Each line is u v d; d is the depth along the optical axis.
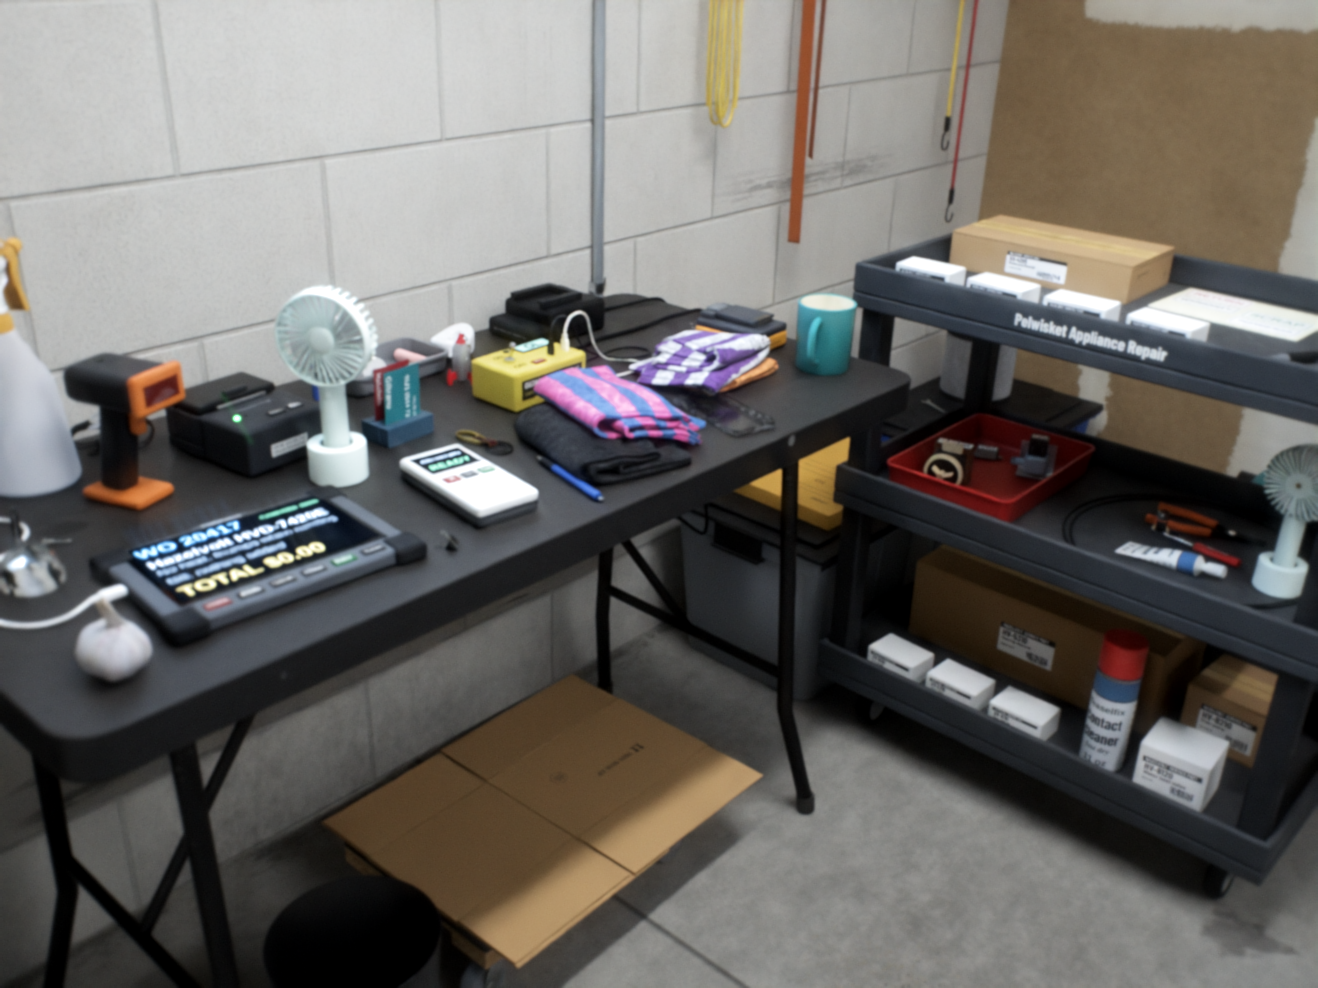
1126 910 1.901
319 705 1.979
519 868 1.749
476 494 1.347
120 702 1.035
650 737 2.028
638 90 2.080
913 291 1.880
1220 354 1.607
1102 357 1.713
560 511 1.374
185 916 1.837
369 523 1.298
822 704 2.359
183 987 1.380
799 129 2.338
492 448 1.524
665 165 2.183
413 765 2.162
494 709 2.292
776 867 1.960
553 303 1.875
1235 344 1.761
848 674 2.197
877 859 1.983
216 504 1.367
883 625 2.360
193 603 1.146
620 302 2.082
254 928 1.819
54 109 1.421
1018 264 2.014
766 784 2.142
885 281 1.907
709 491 1.501
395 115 1.750
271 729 1.923
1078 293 1.820
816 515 2.279
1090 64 2.770
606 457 1.439
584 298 1.923
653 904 1.881
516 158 1.933
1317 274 2.590
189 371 1.639
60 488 1.383
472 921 1.659
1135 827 2.072
